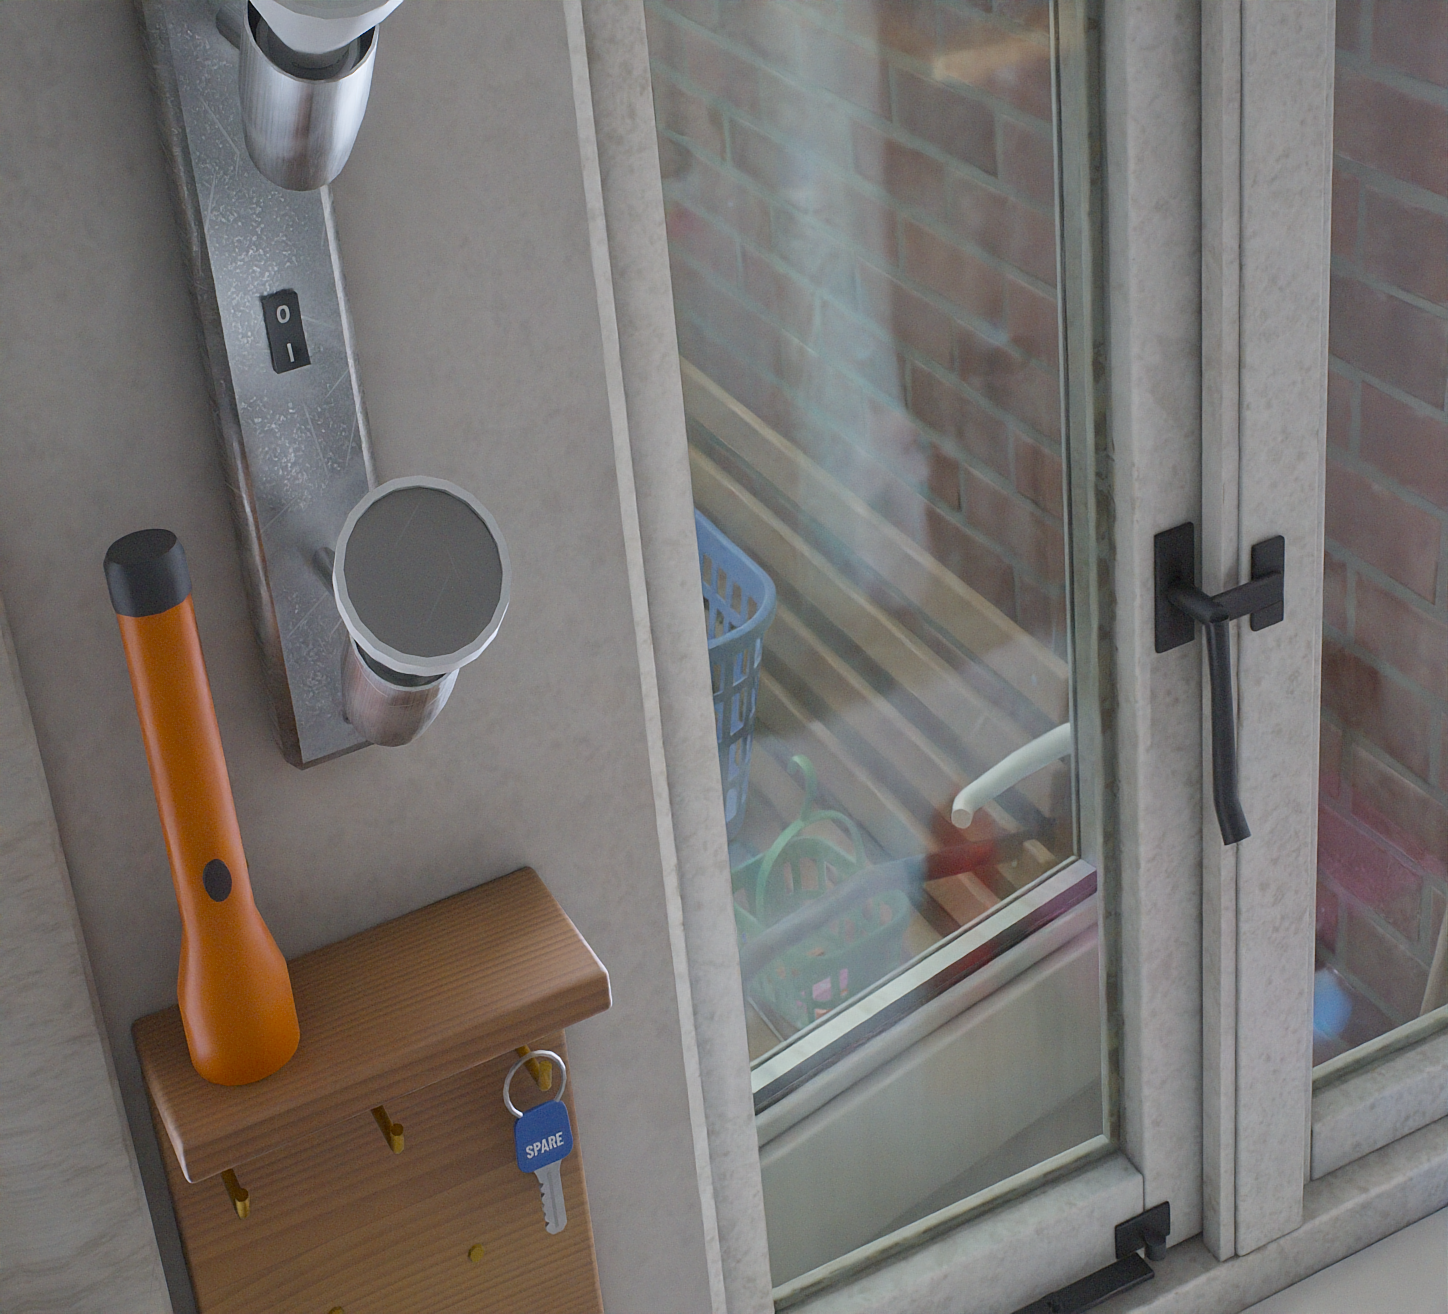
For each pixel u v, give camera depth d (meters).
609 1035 0.926
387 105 0.756
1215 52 1.049
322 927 0.854
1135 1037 1.278
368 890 0.856
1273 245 1.088
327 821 0.839
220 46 0.705
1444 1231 1.375
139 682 0.740
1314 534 1.161
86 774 0.794
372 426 0.793
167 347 0.754
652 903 0.912
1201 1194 1.334
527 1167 0.891
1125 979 1.271
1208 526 1.151
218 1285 0.871
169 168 0.723
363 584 0.654
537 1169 0.894
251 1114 0.781
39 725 0.781
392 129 0.760
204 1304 0.872
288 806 0.830
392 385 0.791
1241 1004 1.259
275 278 0.738
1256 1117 1.294
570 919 0.899
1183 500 1.150
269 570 0.772
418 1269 0.908
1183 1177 1.323
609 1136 0.944
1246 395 1.113
